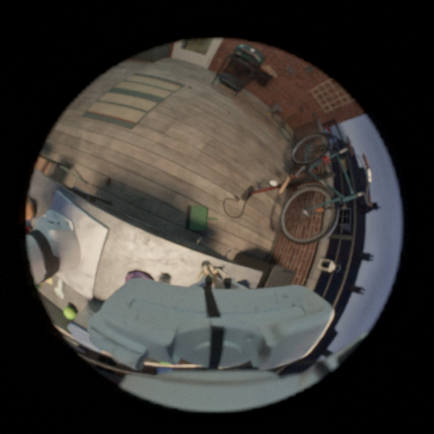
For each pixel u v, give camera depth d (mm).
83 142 637
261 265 991
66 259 144
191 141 1168
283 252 1448
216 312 62
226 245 1389
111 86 548
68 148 539
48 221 119
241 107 1412
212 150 1269
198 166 1220
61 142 447
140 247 295
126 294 76
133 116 853
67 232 161
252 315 72
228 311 76
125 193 955
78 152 633
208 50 609
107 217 253
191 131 1156
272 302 83
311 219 1221
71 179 648
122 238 274
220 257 722
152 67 707
